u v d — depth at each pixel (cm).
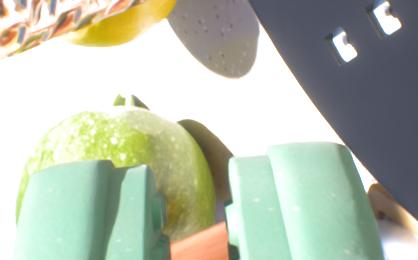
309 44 28.8
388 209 34.1
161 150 45.7
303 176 8.2
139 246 7.6
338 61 28.2
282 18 29.3
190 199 45.7
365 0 26.3
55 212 8.1
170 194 45.1
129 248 7.6
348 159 8.7
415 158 27.3
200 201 46.4
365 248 7.4
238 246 8.4
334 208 7.8
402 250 32.8
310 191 8.0
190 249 39.8
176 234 45.4
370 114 28.0
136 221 8.0
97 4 30.4
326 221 7.7
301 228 7.6
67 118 47.4
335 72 28.4
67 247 7.6
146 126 46.4
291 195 8.0
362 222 7.8
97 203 8.1
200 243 40.1
